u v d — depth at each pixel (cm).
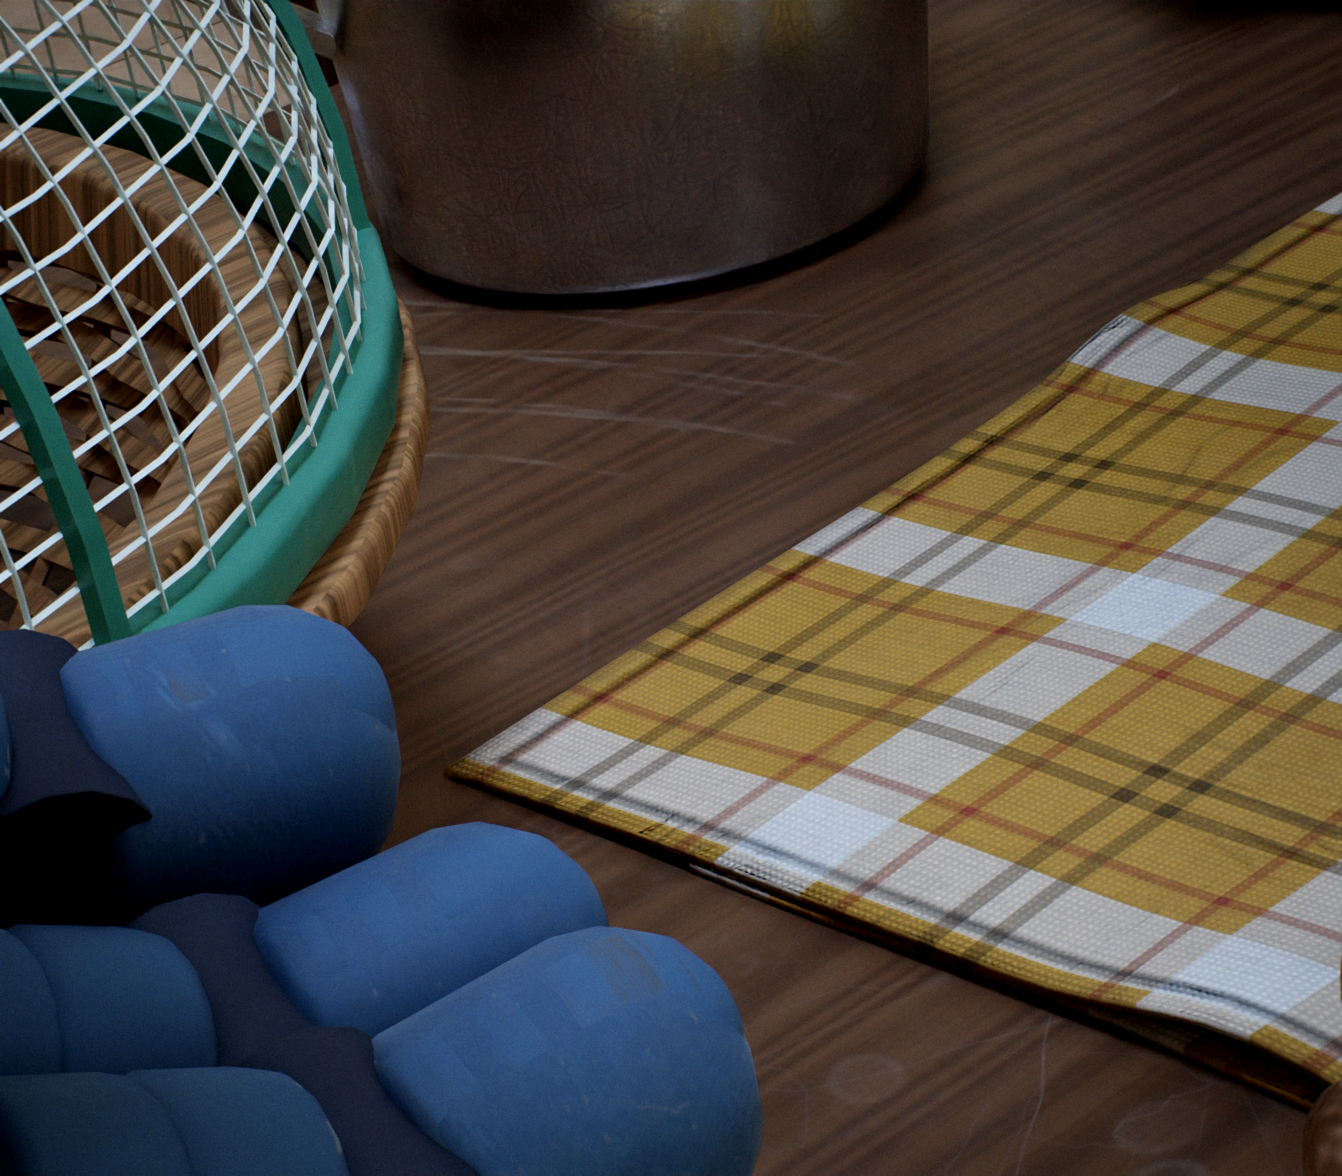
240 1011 16.3
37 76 56.2
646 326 64.8
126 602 39.5
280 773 17.4
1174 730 48.6
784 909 46.6
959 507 55.9
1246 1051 42.0
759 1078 43.3
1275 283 61.7
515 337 65.2
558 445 60.7
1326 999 41.9
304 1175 14.4
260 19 44.6
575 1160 15.0
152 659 17.6
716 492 58.1
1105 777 47.7
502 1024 15.3
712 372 62.5
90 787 16.9
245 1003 16.4
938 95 73.3
